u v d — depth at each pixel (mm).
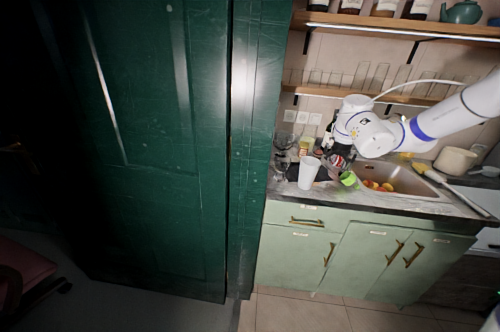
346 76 1123
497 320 230
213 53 487
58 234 1465
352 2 783
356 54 1064
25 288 788
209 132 597
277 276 1121
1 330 910
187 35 477
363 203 793
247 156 671
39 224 1374
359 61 1079
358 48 1049
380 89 1139
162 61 515
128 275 1120
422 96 1015
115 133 647
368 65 1085
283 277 1120
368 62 1077
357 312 1177
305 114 1245
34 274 814
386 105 1180
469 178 1087
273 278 1135
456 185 1085
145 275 1094
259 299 1195
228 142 646
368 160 1184
